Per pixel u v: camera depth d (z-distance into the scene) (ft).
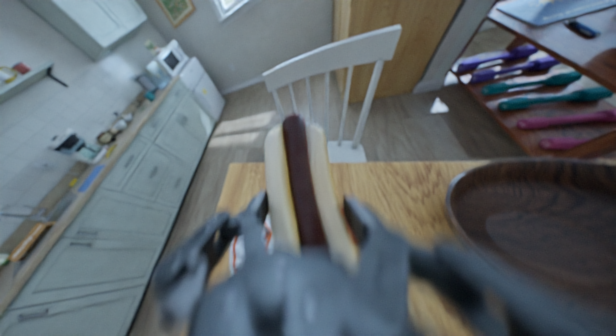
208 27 6.084
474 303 0.167
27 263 2.474
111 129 4.685
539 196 0.678
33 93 3.667
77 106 4.317
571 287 0.558
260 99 6.645
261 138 5.218
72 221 2.862
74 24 3.758
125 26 4.668
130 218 3.738
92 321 3.027
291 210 0.377
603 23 1.610
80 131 4.338
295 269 0.185
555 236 0.631
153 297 3.978
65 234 2.774
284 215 0.357
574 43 1.640
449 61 2.800
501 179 0.728
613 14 1.608
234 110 7.312
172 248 4.562
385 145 3.141
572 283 0.564
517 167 0.676
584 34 1.638
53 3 3.427
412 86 3.350
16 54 3.492
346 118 3.953
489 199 0.747
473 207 0.759
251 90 7.545
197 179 5.807
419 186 0.939
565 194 0.641
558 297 0.546
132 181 3.817
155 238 4.232
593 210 0.600
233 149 5.682
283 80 1.937
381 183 1.044
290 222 0.354
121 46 5.426
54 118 3.925
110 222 3.384
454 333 0.638
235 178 1.777
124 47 5.510
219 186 4.985
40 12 3.711
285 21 5.277
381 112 3.565
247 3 5.085
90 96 4.580
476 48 3.267
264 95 6.657
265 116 5.786
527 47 2.403
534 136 1.986
